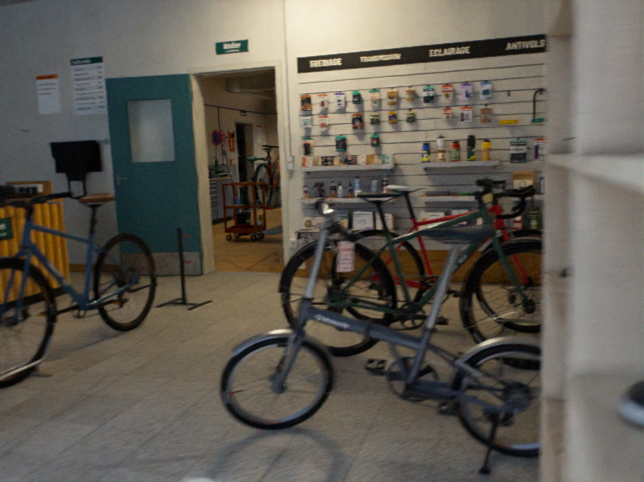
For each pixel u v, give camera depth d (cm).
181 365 348.6
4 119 683.7
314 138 569.8
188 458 237.9
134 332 421.6
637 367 84.7
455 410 230.5
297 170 558.4
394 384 307.3
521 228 507.6
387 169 552.4
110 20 622.8
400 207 555.3
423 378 314.3
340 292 341.9
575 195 83.9
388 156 531.3
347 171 564.5
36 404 298.6
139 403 295.0
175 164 610.8
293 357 241.5
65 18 639.2
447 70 523.4
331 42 554.6
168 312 475.3
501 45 506.5
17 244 503.5
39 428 270.7
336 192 570.8
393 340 229.6
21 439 260.3
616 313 84.5
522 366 320.0
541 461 169.6
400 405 281.1
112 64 629.7
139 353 373.9
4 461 241.2
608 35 79.8
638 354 84.4
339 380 315.7
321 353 247.8
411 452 236.1
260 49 576.8
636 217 81.9
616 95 80.5
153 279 454.3
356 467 226.2
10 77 672.6
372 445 243.0
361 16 542.6
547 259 161.2
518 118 511.1
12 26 661.8
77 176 651.7
